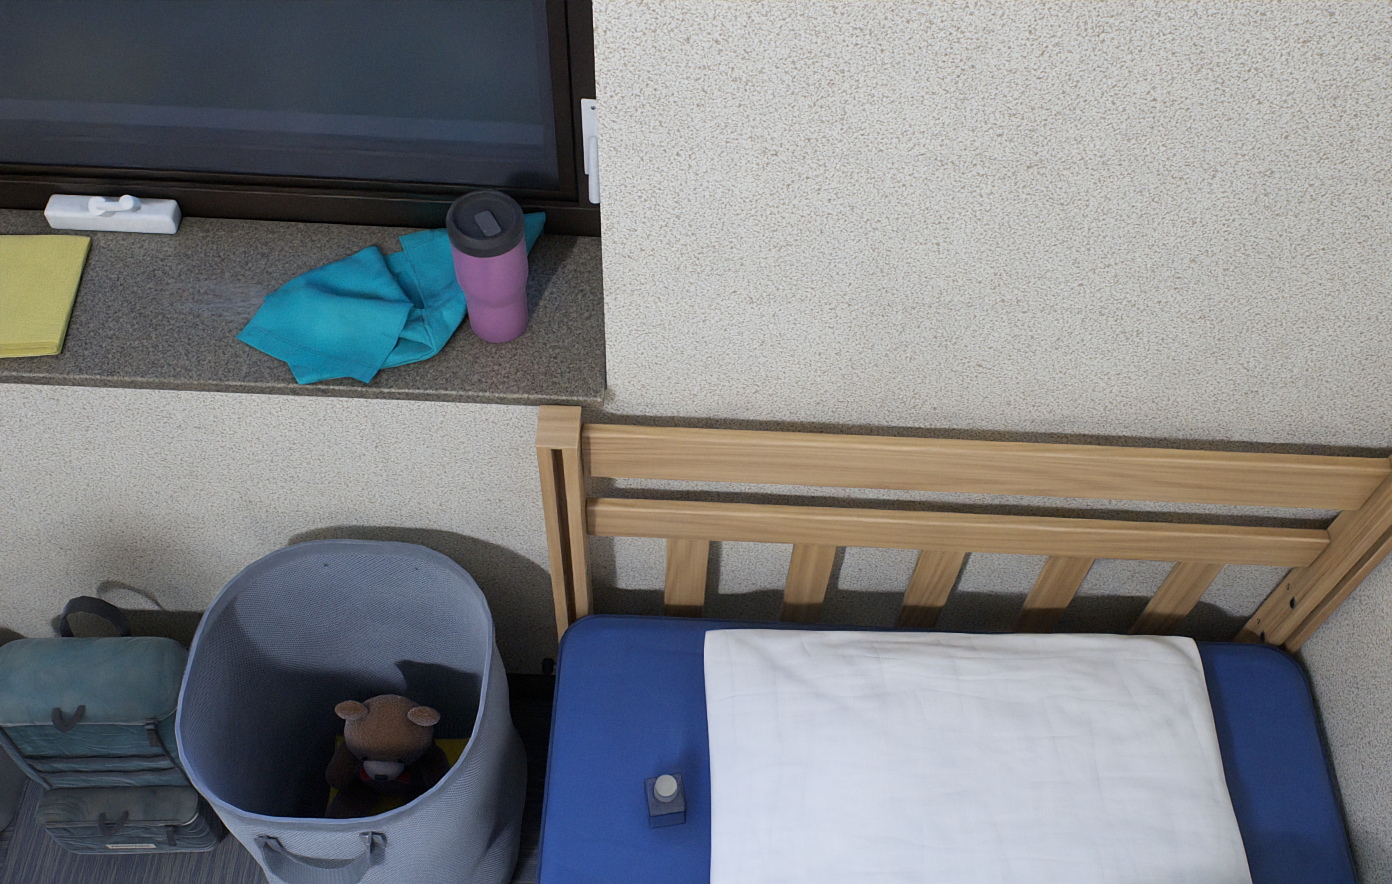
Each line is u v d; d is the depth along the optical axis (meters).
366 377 1.446
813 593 1.781
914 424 1.537
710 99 1.140
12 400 1.548
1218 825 1.513
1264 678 1.725
